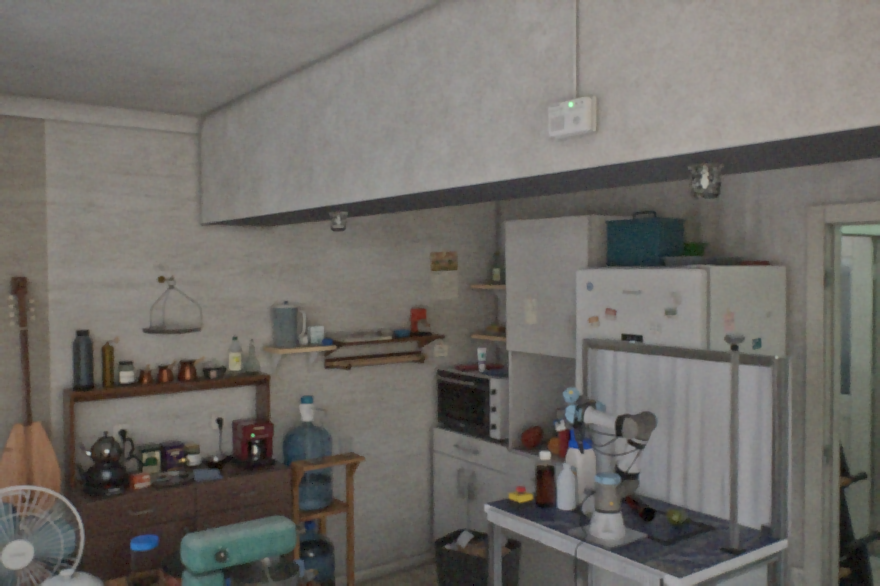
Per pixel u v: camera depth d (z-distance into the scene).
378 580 4.584
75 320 3.627
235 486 3.675
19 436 3.349
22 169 3.485
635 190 4.191
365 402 4.561
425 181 2.331
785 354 3.517
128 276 3.762
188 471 3.790
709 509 2.981
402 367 4.709
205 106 3.661
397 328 4.682
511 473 4.187
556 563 3.921
